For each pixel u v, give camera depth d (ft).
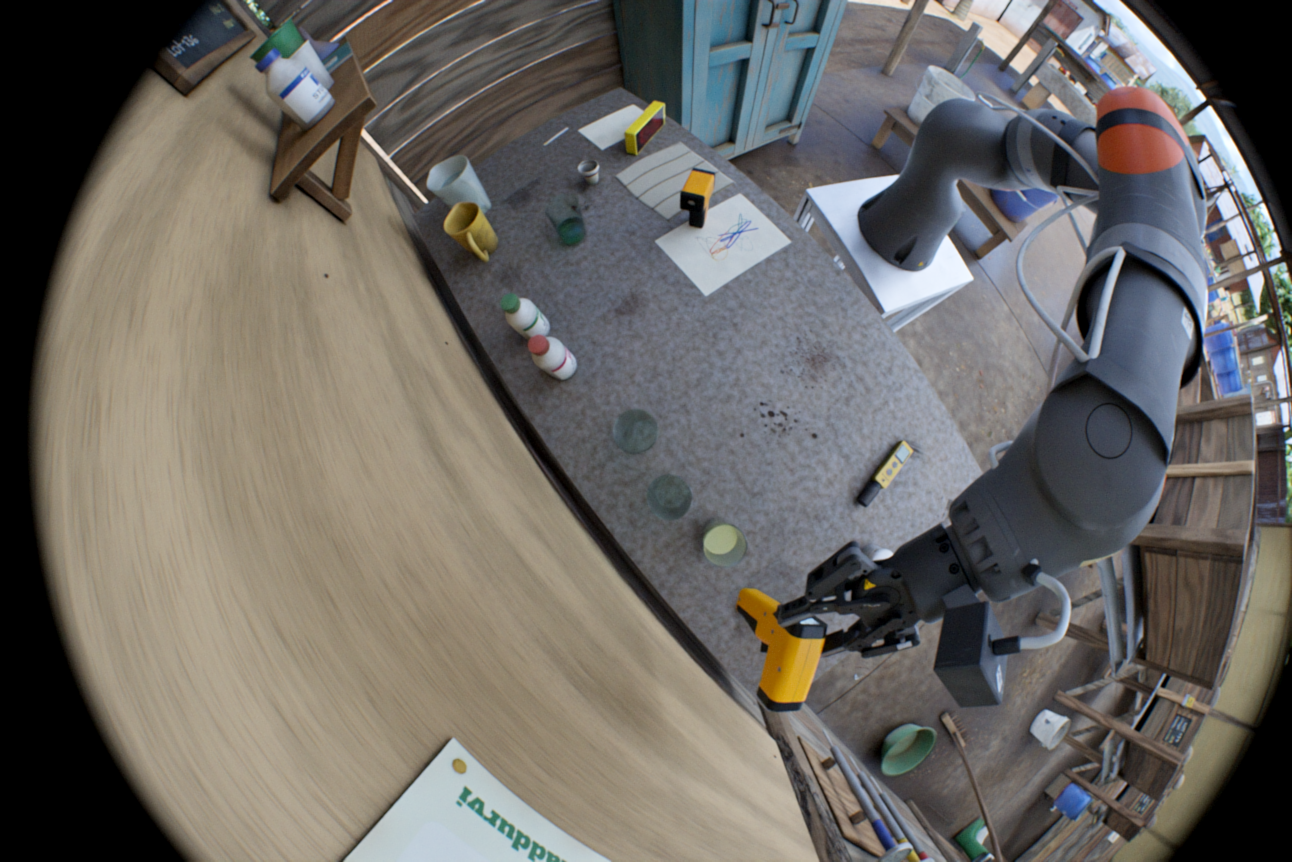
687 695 1.479
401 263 1.756
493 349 2.169
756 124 4.195
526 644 0.866
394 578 0.604
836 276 2.208
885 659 4.467
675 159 2.287
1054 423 0.460
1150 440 0.270
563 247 2.226
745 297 2.192
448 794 0.323
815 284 2.202
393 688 0.414
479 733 0.500
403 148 2.555
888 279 2.390
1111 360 0.353
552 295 2.196
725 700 1.820
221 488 0.278
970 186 4.123
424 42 1.528
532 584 1.131
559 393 2.144
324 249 0.910
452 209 1.856
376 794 0.227
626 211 2.248
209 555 0.209
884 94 5.416
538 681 0.786
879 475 2.025
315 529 0.466
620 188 2.267
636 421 2.130
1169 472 1.733
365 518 0.624
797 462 2.110
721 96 3.470
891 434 2.123
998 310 4.928
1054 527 0.473
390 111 2.009
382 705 0.367
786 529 2.079
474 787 0.375
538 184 2.279
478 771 0.412
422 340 1.514
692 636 2.494
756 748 1.556
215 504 0.254
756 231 2.232
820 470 2.106
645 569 2.062
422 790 0.292
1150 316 0.280
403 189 2.989
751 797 1.054
